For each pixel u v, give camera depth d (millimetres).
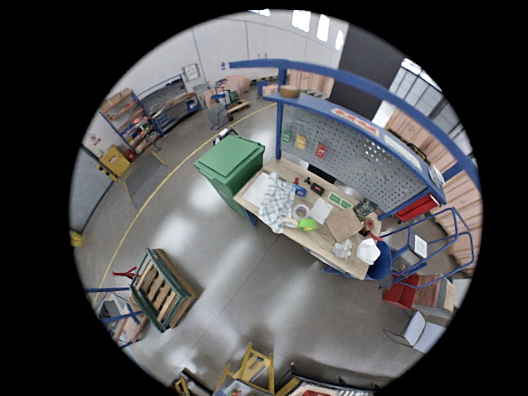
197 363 830
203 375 740
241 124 2737
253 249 1594
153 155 2286
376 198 795
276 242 1637
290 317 1254
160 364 663
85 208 1359
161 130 2571
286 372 875
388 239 1653
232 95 2681
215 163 929
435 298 667
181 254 1506
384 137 381
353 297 1330
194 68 2164
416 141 2805
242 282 1423
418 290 1024
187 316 1153
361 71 340
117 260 1290
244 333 1140
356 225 882
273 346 1072
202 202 1838
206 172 920
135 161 2401
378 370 702
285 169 1092
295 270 1501
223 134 1737
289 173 1075
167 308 983
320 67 179
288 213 926
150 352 723
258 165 1148
